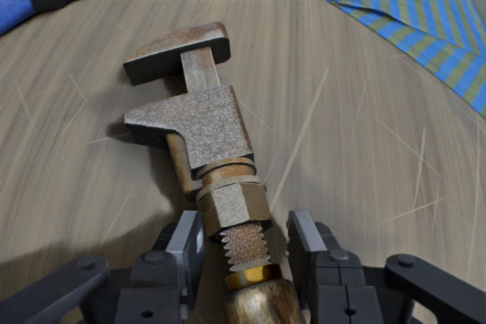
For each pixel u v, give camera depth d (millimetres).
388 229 142
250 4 217
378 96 181
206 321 118
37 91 170
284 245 136
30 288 61
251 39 198
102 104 167
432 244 138
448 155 164
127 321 50
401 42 208
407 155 162
